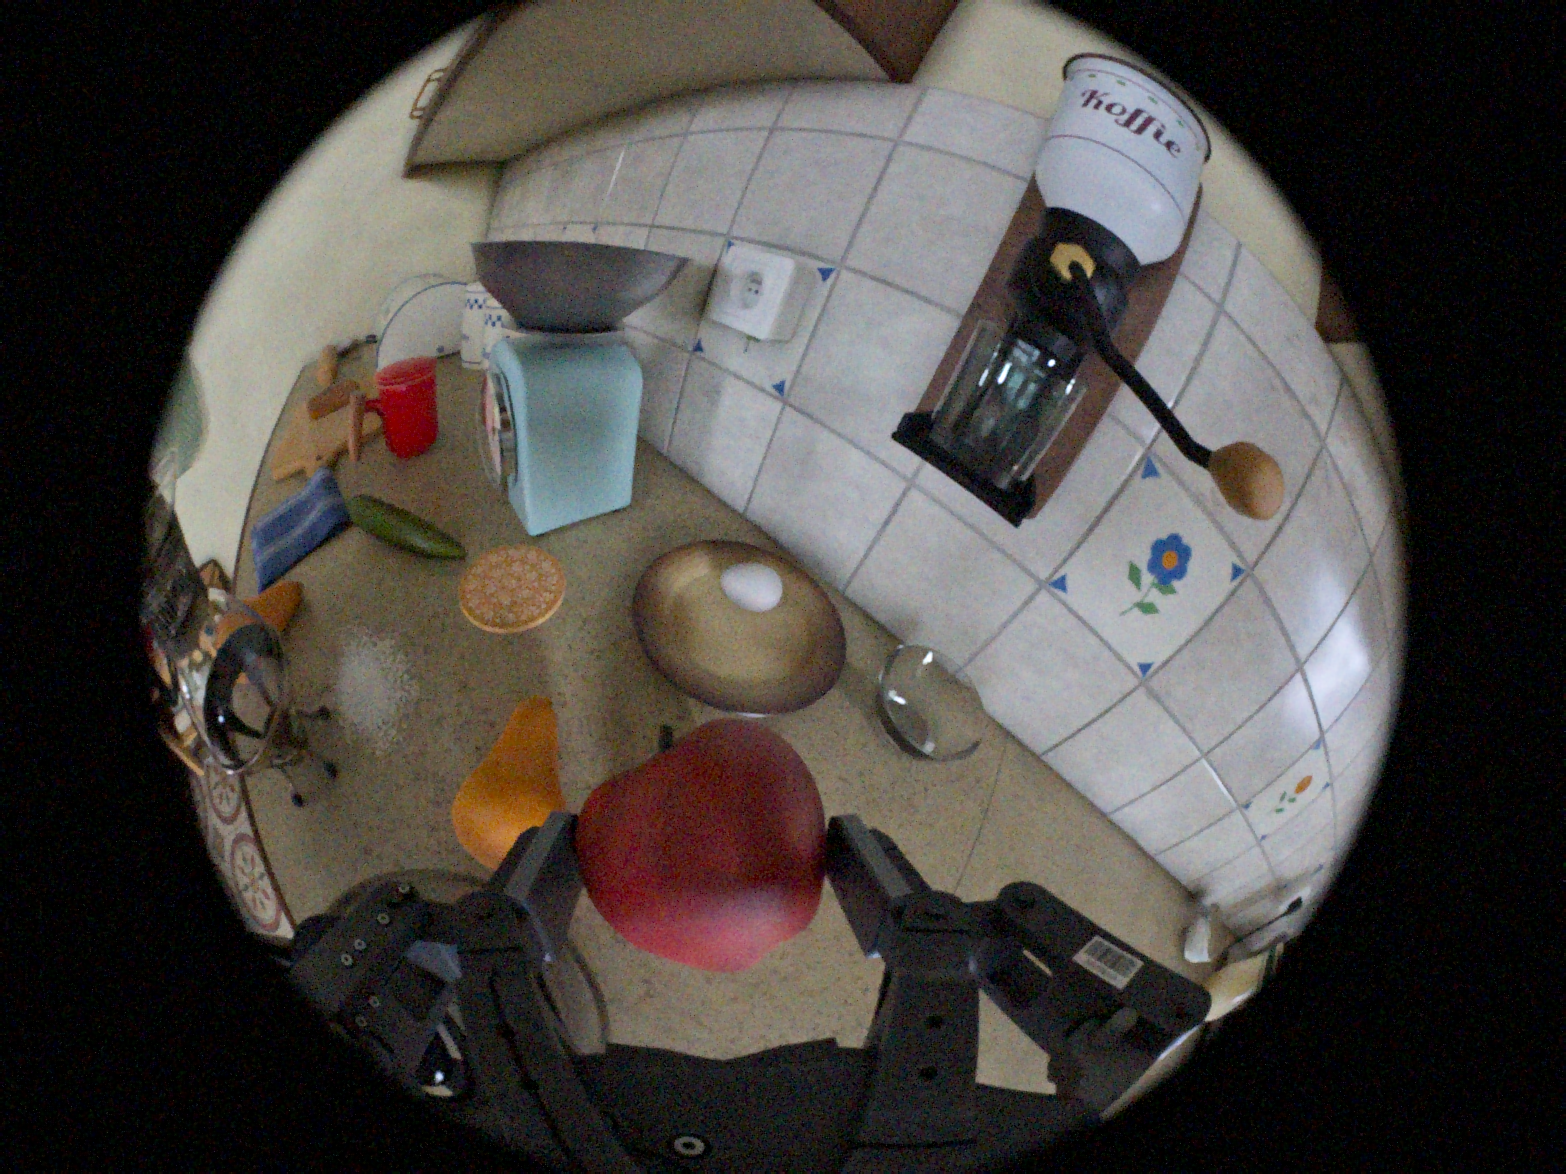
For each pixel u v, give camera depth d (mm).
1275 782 127
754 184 272
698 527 433
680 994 133
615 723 251
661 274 239
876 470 350
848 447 357
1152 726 251
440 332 516
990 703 366
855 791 272
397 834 126
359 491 275
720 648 321
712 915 58
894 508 356
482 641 248
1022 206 158
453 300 491
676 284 384
